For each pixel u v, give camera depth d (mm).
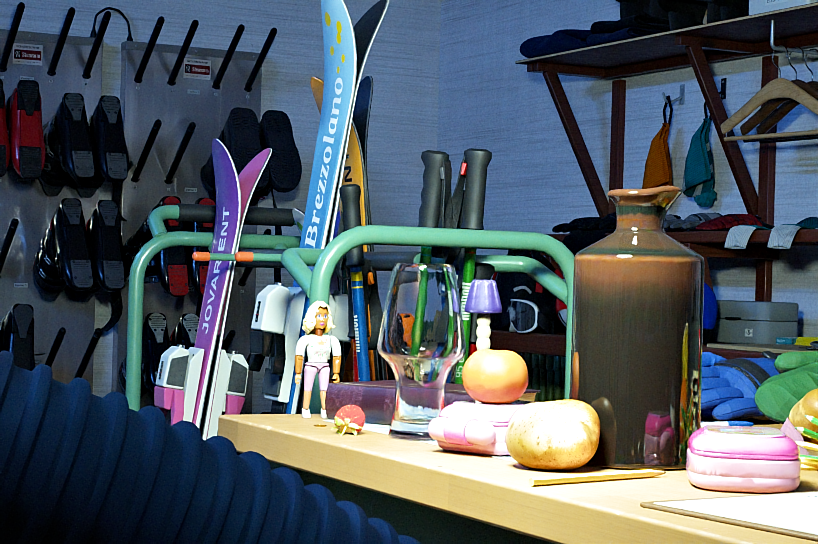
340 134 2399
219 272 2738
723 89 4902
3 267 5672
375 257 2533
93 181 5680
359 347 2257
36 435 238
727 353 3958
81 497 239
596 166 5490
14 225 5455
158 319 5626
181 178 5950
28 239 5709
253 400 6147
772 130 4682
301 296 2386
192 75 5963
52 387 247
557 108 5307
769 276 4684
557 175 5699
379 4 2466
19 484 236
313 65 6238
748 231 4275
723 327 4493
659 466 1525
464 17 6307
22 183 5697
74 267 5375
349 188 2241
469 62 6263
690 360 1543
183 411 2681
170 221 5508
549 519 1337
